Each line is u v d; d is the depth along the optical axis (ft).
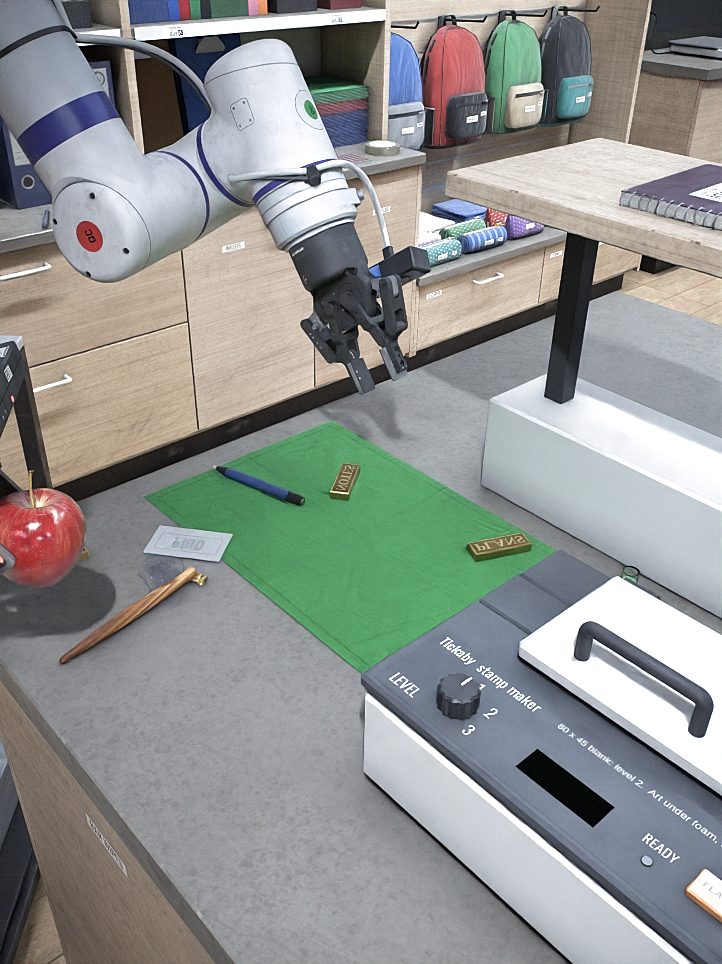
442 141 10.979
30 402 4.702
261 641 2.731
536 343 4.601
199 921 2.010
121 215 2.778
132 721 2.459
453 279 10.564
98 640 2.686
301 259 3.123
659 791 1.847
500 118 11.491
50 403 7.721
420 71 10.350
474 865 2.031
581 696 2.021
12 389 2.154
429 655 2.167
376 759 2.201
